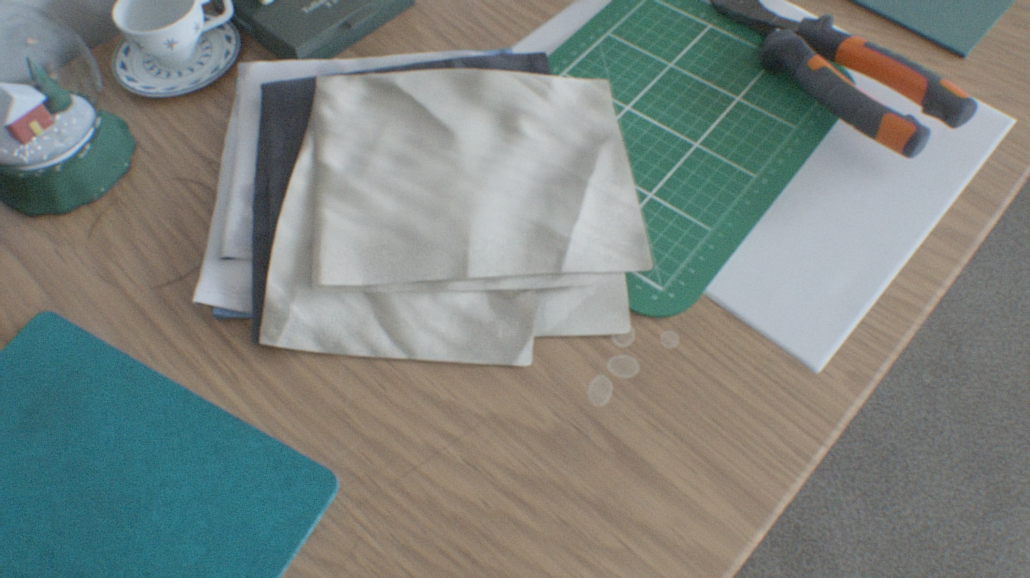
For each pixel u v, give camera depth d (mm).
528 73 496
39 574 336
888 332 403
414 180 439
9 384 387
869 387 386
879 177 459
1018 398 1201
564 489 360
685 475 363
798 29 503
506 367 394
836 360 394
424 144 452
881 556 1074
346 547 346
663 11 540
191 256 434
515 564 342
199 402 381
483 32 534
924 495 1120
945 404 1197
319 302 407
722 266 423
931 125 482
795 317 408
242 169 454
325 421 379
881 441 1166
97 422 376
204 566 338
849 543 1085
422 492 360
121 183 464
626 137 475
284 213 423
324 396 387
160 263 432
